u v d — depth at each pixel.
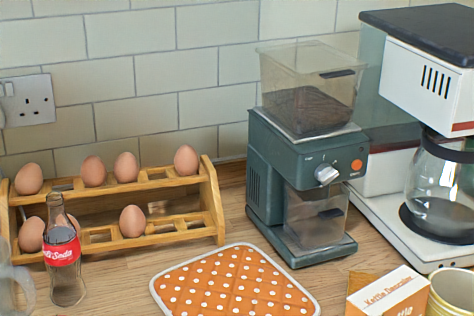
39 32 0.859
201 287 0.809
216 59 0.963
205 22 0.929
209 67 0.965
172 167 0.946
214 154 1.041
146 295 0.810
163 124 0.984
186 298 0.789
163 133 0.992
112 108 0.944
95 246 0.855
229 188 1.069
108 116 0.948
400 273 0.632
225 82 0.986
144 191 1.016
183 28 0.923
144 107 0.960
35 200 0.863
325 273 0.846
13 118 0.893
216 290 0.802
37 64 0.878
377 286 0.614
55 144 0.941
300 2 0.965
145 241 0.870
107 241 0.928
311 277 0.839
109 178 0.914
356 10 1.003
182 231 0.889
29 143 0.927
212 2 0.919
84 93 0.919
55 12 0.853
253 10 0.946
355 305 0.589
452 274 0.718
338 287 0.819
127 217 0.863
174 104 0.975
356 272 0.816
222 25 0.940
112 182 0.902
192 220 0.931
